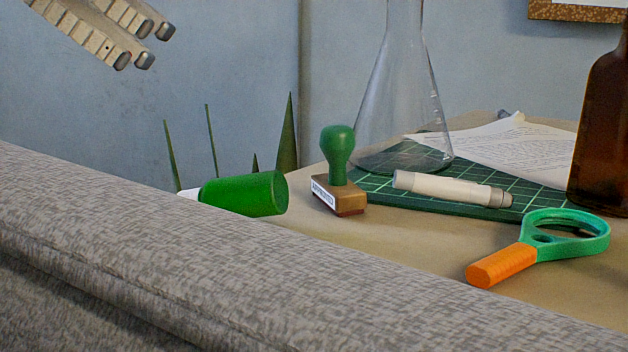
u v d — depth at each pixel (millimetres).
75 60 1679
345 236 606
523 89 1159
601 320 469
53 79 1730
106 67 1631
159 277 112
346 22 1300
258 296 102
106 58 626
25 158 160
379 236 607
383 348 89
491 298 97
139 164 1633
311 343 93
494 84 1182
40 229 131
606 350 84
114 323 119
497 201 656
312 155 1389
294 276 104
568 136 961
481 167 799
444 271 540
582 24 1095
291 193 715
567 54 1114
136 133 1620
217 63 1467
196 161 1544
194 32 1483
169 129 1567
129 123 1626
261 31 1398
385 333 91
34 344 128
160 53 1541
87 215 130
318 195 680
